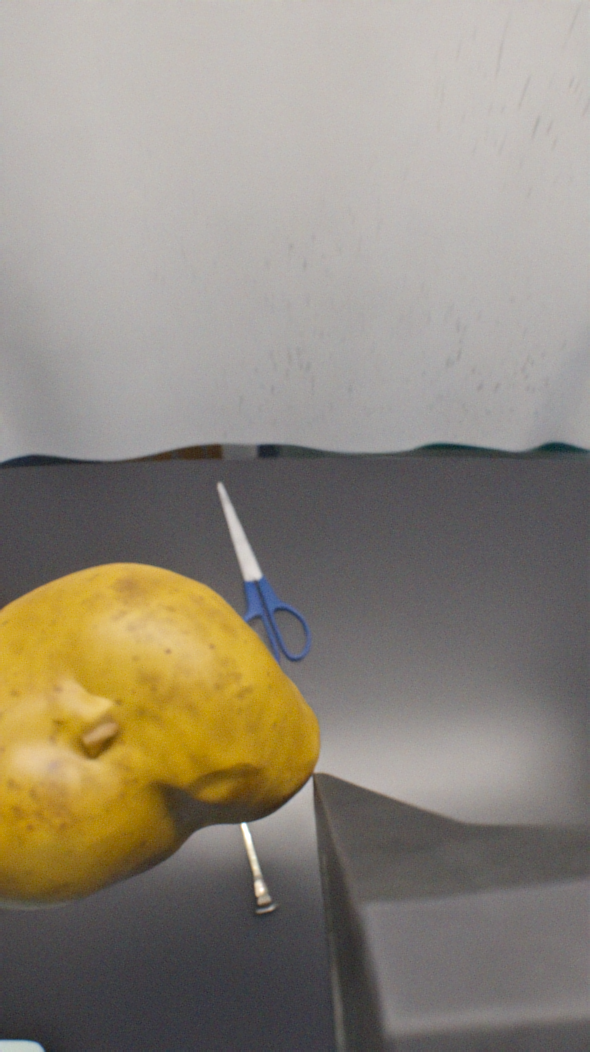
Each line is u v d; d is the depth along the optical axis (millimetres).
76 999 229
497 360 411
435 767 313
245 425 458
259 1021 229
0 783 62
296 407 441
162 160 272
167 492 436
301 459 467
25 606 83
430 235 310
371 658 357
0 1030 222
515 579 402
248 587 380
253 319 369
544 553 419
